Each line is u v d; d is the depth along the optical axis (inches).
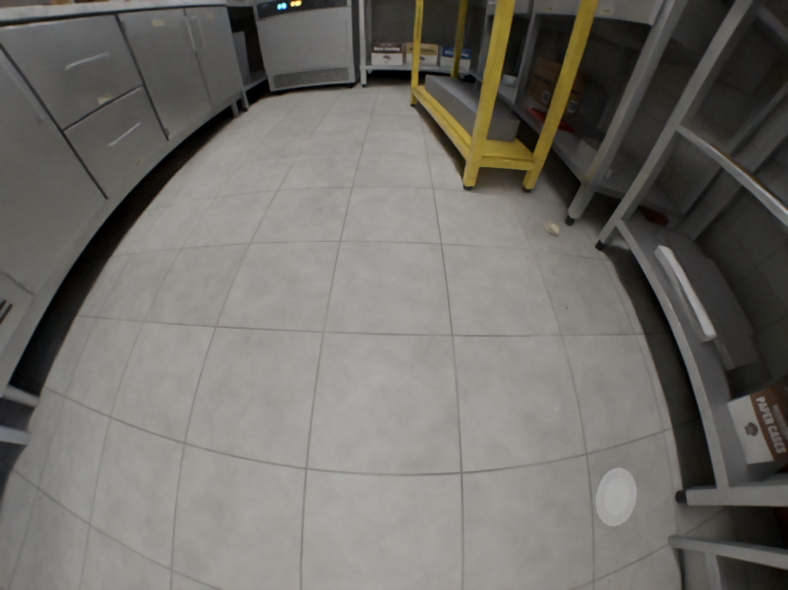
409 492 16.90
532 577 12.63
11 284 12.42
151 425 17.69
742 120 14.15
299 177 38.16
